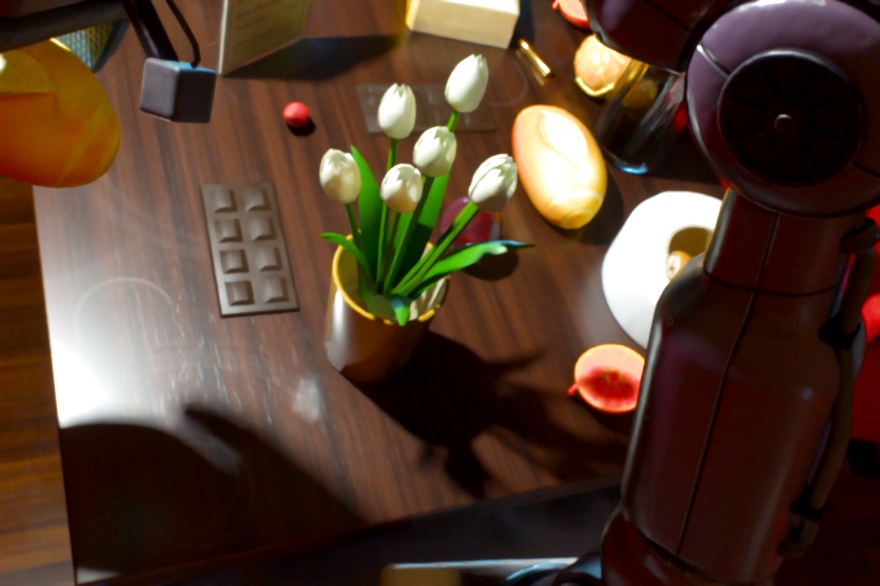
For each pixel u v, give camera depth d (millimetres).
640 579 429
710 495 373
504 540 832
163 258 774
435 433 749
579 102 1001
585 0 303
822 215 286
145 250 774
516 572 606
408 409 754
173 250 780
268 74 913
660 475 385
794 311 321
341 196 586
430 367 780
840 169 264
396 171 545
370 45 970
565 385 803
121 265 761
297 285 791
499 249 651
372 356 716
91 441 678
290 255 806
